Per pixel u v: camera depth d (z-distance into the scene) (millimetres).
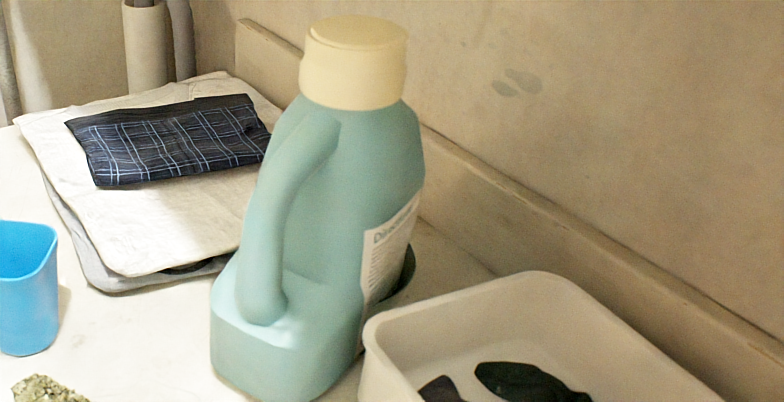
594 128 475
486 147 570
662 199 444
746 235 403
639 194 458
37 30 1005
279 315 428
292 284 446
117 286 555
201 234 571
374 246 427
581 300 454
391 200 421
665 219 446
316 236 428
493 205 554
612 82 453
